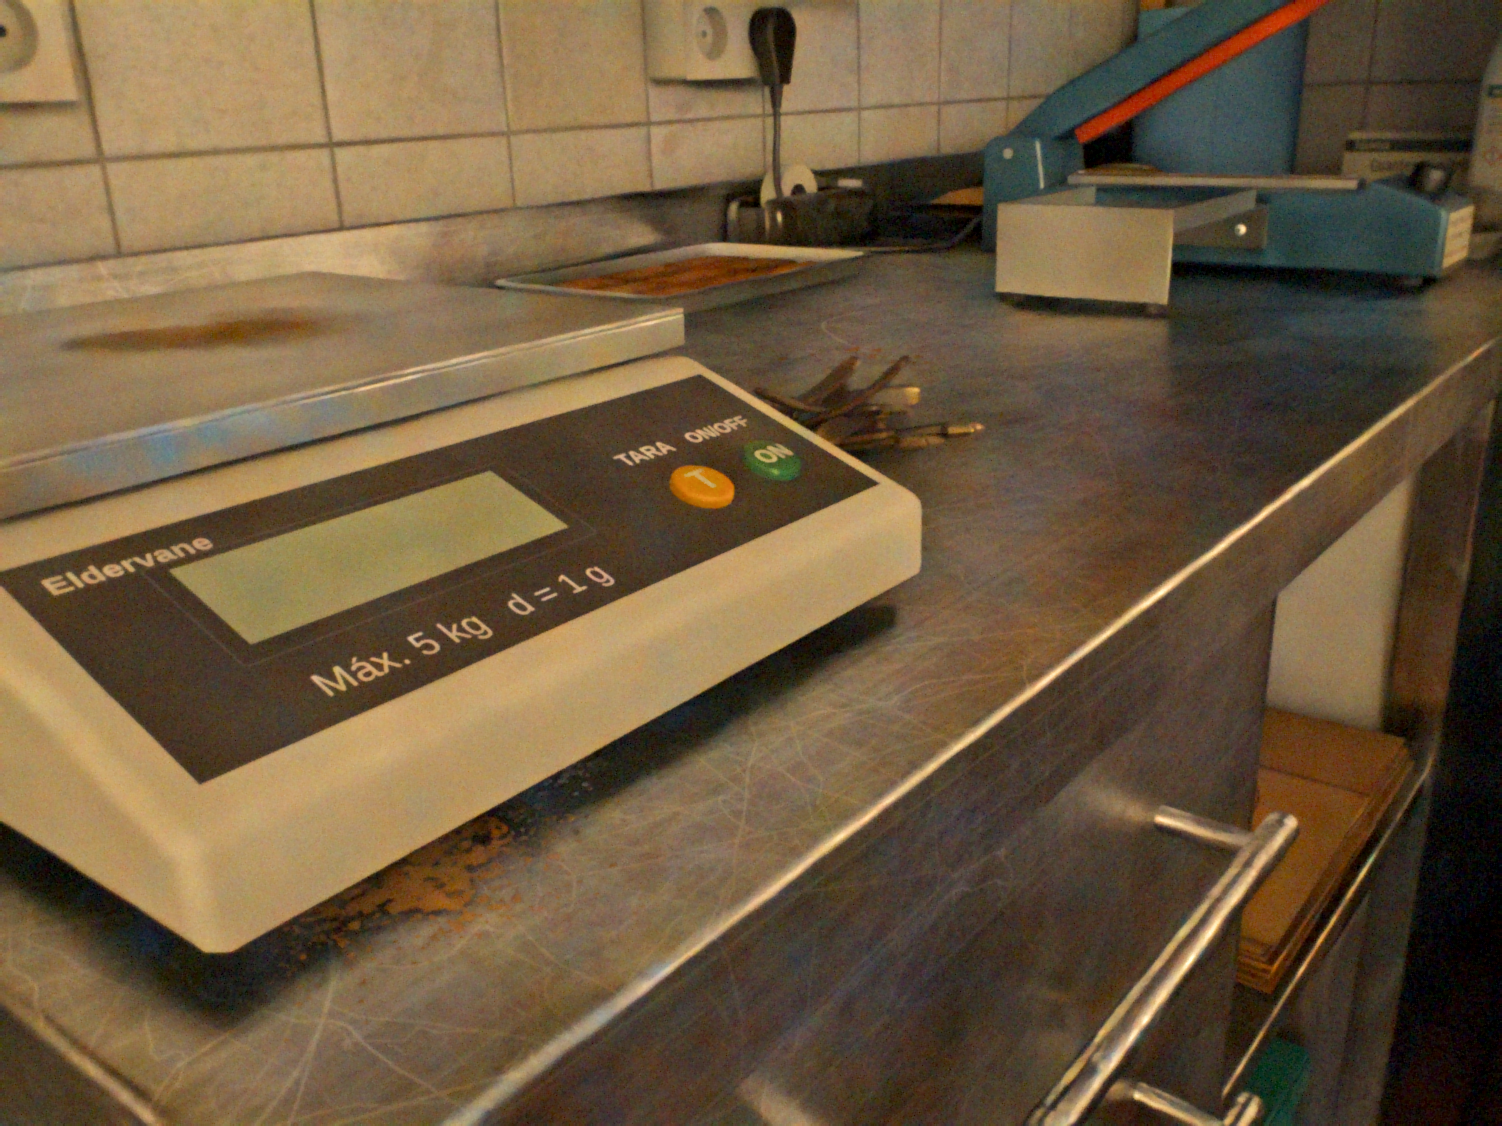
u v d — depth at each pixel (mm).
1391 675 1038
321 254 847
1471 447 943
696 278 960
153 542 277
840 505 366
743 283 892
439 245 917
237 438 310
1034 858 406
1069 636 361
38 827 252
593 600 300
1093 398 618
